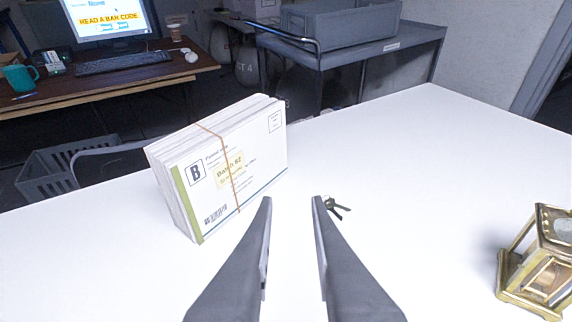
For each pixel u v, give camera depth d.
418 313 0.356
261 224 0.114
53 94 1.148
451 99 0.834
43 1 2.622
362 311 0.072
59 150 1.831
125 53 1.554
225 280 0.084
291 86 2.150
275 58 3.225
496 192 0.520
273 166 0.532
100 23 1.482
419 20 1.535
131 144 0.676
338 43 1.166
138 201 0.537
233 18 2.461
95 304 0.380
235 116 0.452
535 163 0.583
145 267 0.422
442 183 0.545
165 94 3.014
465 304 0.362
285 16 1.234
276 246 0.444
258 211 0.125
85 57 1.559
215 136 0.403
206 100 2.852
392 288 0.383
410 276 0.395
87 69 1.324
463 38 1.365
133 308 0.374
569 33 1.029
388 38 1.305
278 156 0.532
